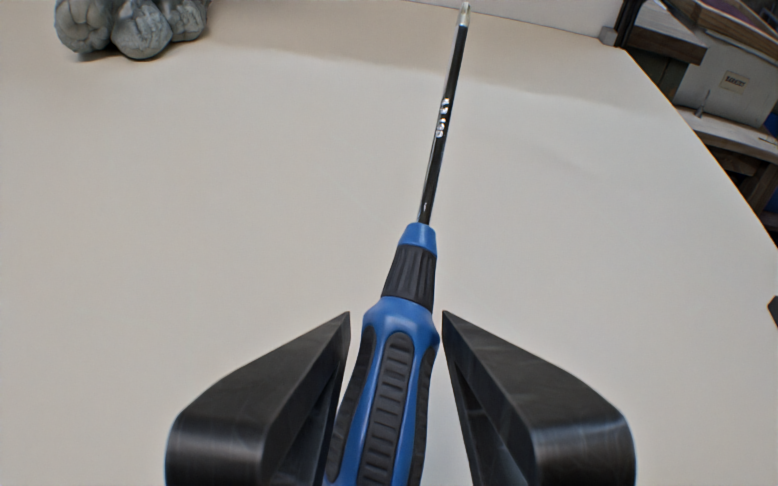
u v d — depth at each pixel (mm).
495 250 260
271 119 324
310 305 216
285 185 275
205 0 417
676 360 221
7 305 189
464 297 232
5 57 356
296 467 104
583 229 285
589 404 74
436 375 199
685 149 390
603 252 272
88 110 306
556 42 527
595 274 257
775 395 210
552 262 259
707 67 967
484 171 314
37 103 307
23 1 456
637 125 405
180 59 373
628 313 240
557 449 66
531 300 237
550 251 266
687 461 182
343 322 132
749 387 213
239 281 220
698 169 368
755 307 257
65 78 335
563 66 475
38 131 283
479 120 363
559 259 262
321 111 340
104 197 248
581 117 395
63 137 281
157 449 161
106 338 188
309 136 315
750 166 1085
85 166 264
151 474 154
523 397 79
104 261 217
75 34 331
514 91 411
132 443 160
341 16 483
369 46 436
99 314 196
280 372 93
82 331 188
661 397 204
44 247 216
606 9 543
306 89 361
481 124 359
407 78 398
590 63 497
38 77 333
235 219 249
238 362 191
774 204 1243
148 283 212
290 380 89
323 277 229
